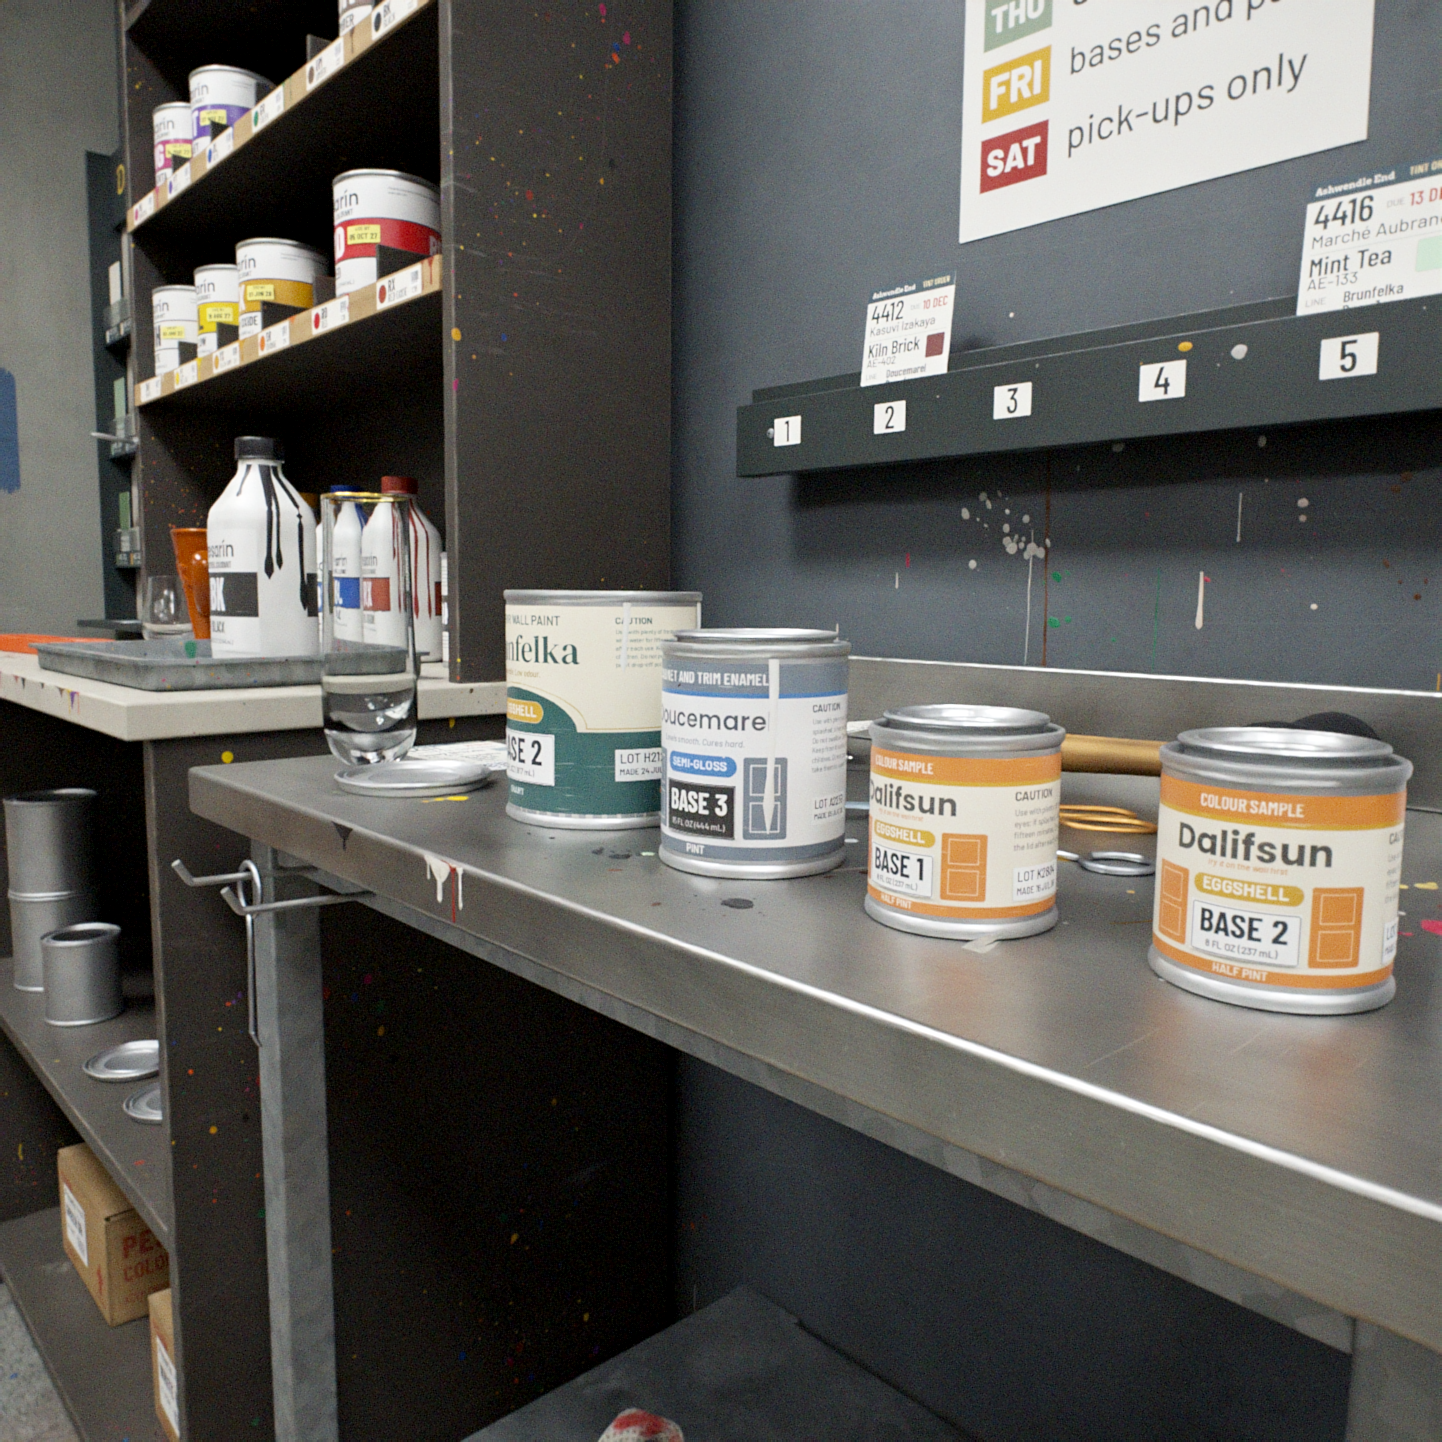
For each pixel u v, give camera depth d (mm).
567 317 1049
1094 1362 883
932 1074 320
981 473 905
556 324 1042
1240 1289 295
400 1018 995
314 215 1553
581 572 1085
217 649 1004
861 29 963
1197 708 754
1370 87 683
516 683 599
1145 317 797
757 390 1025
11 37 2305
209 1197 895
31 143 2346
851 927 419
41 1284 1457
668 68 1102
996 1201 942
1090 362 766
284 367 1387
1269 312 697
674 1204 1261
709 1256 1222
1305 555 730
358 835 585
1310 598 730
